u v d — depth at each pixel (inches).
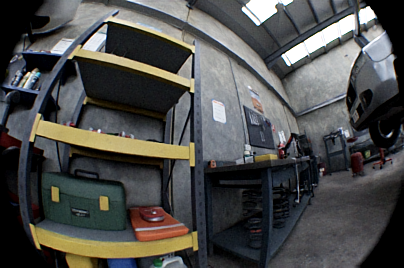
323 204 46.27
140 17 48.47
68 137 10.03
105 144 13.45
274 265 17.84
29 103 10.91
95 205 12.62
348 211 23.49
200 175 21.18
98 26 15.02
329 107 151.20
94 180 16.53
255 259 18.11
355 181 49.25
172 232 15.42
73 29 21.87
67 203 9.23
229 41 115.20
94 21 29.33
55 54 13.59
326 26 83.14
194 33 71.11
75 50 11.45
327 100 154.00
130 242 11.16
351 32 68.49
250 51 157.91
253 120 76.55
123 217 14.95
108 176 25.96
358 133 98.11
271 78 176.38
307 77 190.77
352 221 15.67
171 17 56.85
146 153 16.83
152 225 16.80
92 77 19.80
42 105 7.48
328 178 105.44
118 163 28.90
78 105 23.15
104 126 28.96
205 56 71.80
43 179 7.33
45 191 6.88
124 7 40.93
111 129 30.16
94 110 27.78
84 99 24.70
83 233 8.25
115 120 31.57
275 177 26.19
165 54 33.82
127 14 42.98
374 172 35.63
